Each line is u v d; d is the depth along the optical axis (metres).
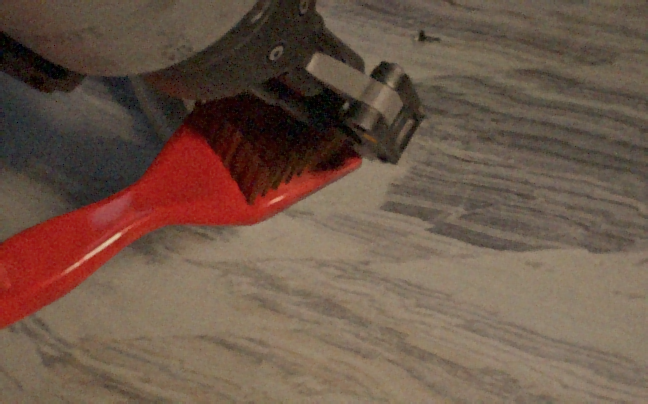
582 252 0.557
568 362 0.503
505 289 0.542
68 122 0.685
